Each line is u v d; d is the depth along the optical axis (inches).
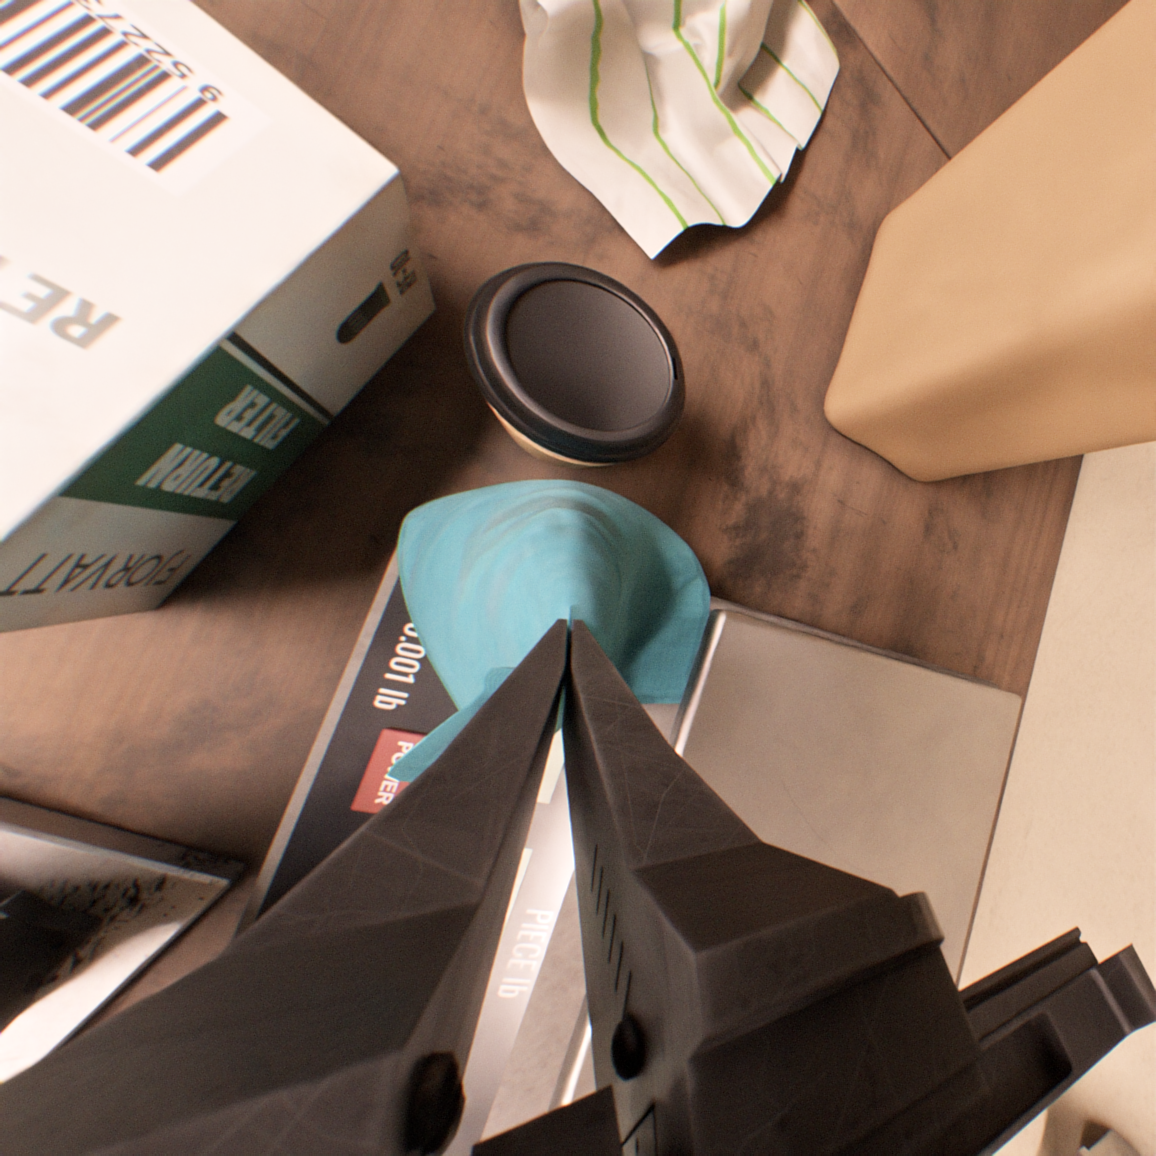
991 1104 2.69
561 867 7.58
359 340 6.86
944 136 15.39
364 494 7.99
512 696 2.84
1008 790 20.38
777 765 8.46
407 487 8.31
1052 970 3.33
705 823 2.60
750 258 11.76
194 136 4.52
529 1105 7.46
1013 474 19.00
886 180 14.11
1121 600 19.12
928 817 11.06
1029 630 20.53
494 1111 7.22
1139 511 19.63
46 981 5.97
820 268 12.97
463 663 5.93
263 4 6.99
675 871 2.24
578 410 6.43
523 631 4.40
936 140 15.29
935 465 14.00
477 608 5.22
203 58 4.52
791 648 8.46
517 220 8.95
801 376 12.86
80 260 4.21
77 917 6.18
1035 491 20.03
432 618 6.35
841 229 13.29
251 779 7.47
